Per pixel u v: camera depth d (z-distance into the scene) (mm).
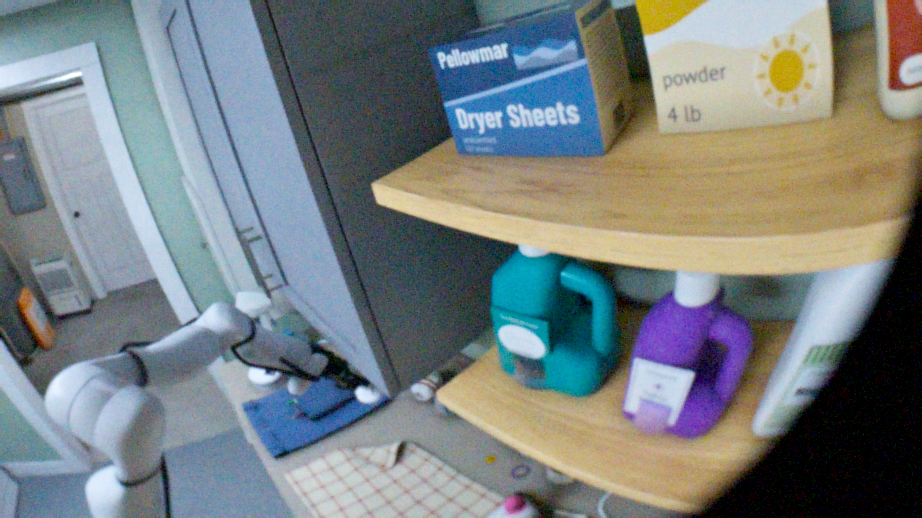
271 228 668
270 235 695
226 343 478
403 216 435
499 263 474
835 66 98
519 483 279
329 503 371
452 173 340
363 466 469
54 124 3434
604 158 234
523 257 339
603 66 256
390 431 569
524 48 294
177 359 357
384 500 352
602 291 261
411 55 487
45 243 3010
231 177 825
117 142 1477
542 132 288
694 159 161
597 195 196
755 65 138
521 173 280
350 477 443
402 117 464
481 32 357
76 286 2773
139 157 1511
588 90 246
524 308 312
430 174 359
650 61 220
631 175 193
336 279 413
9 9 1377
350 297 390
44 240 3015
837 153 57
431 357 401
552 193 229
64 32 1507
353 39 462
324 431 607
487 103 337
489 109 336
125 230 3436
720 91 165
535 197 235
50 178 3199
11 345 1915
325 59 444
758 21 135
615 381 221
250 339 488
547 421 221
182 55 1018
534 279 312
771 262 61
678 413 100
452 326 423
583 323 291
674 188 152
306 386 466
